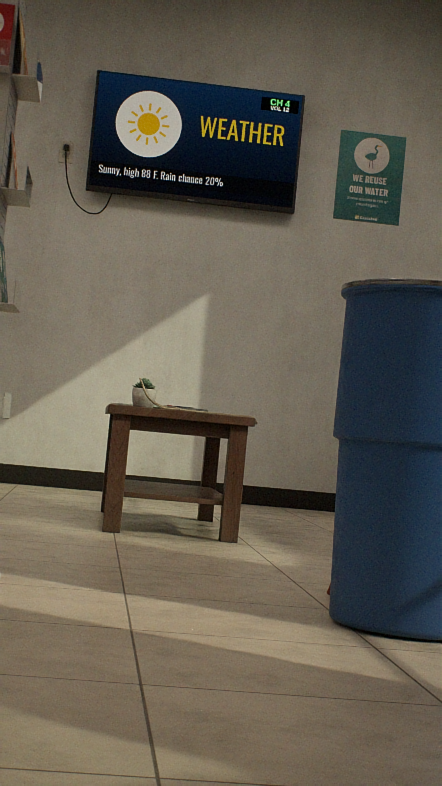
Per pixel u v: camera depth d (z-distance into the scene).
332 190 6.443
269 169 6.333
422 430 2.347
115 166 6.250
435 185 6.501
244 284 6.385
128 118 6.261
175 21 6.372
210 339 6.362
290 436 6.397
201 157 6.297
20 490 5.772
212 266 6.369
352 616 2.413
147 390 4.134
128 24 6.346
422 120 6.500
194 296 6.357
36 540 3.580
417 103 6.499
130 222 6.329
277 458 6.387
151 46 6.356
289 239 6.414
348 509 2.447
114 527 4.049
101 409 6.296
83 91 6.315
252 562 3.534
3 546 3.342
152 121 6.274
